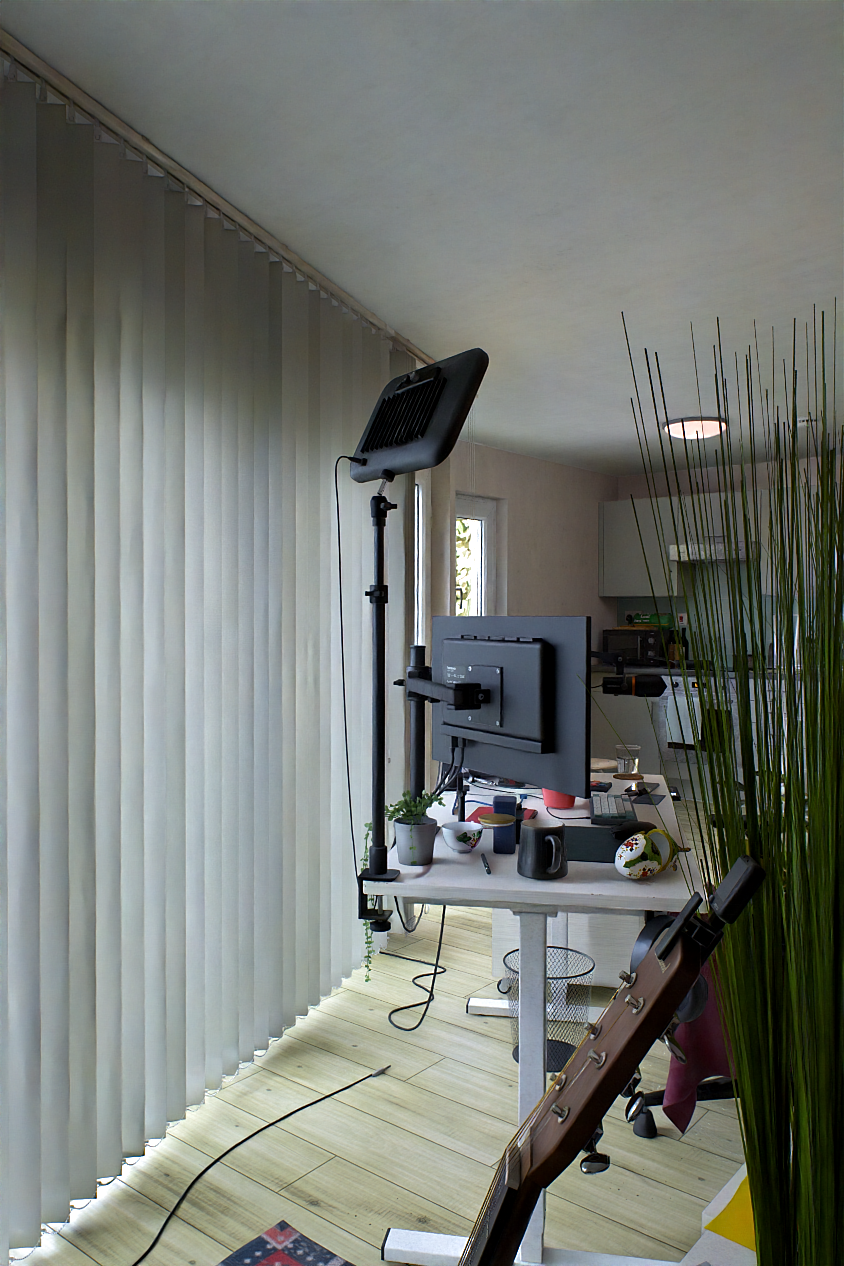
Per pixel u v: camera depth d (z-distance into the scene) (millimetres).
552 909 1857
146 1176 2230
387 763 3667
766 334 3806
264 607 2779
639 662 7154
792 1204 731
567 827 2327
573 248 2920
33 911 1913
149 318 2288
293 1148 2349
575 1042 2754
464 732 2005
